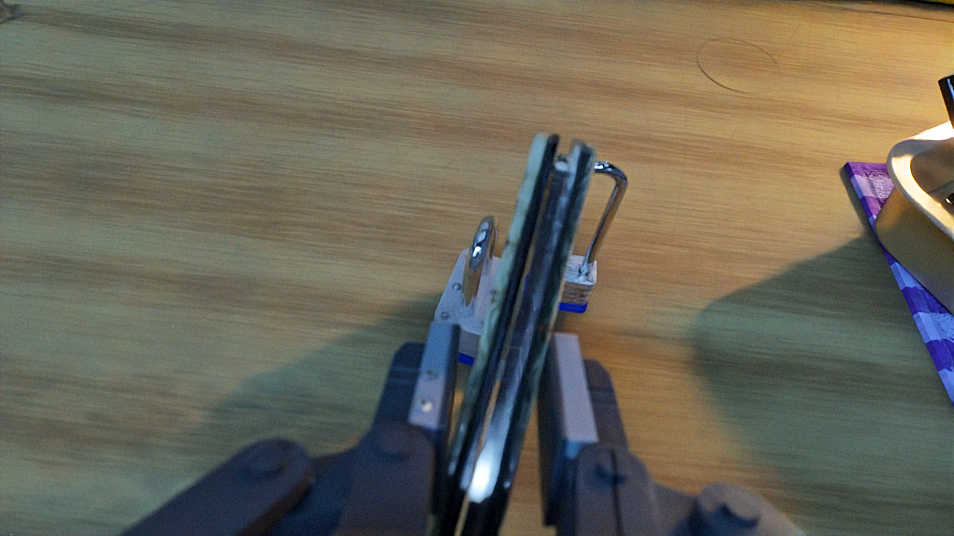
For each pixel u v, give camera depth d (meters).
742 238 0.323
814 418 0.269
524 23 0.413
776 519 0.088
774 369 0.281
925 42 0.439
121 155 0.321
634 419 0.262
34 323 0.265
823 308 0.302
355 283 0.289
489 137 0.350
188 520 0.080
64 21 0.377
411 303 0.285
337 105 0.355
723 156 0.357
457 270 0.259
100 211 0.300
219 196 0.311
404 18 0.406
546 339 0.128
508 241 0.132
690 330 0.289
